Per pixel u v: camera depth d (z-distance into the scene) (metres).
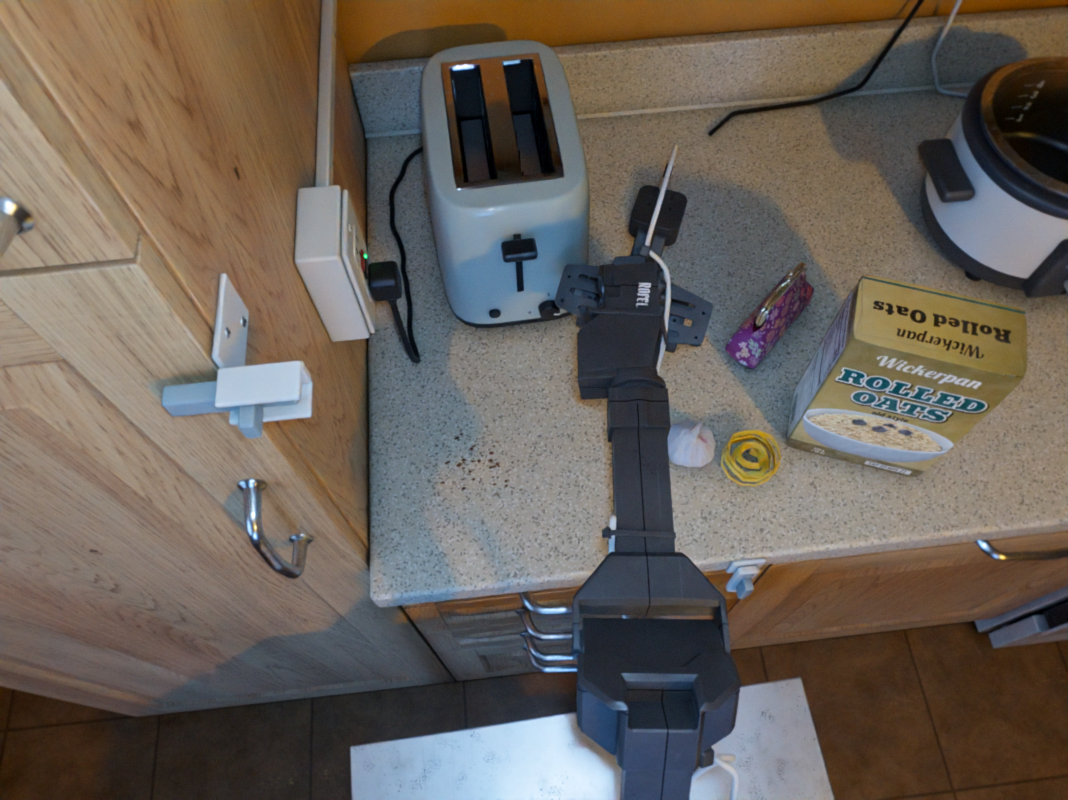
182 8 0.430
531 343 0.897
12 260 0.338
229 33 0.509
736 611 1.189
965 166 0.854
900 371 0.662
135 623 0.888
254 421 0.418
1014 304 0.914
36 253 0.336
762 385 0.869
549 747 0.791
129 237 0.343
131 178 0.348
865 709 1.567
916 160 1.017
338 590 0.851
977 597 1.318
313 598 0.897
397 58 0.972
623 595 0.524
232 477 0.562
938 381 0.659
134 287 0.364
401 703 1.583
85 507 0.584
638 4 0.941
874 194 0.992
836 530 0.792
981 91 0.863
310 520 0.655
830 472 0.821
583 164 0.769
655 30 0.976
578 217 0.772
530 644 1.150
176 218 0.394
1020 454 0.828
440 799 0.770
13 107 0.271
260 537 0.570
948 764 1.518
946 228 0.909
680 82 1.025
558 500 0.811
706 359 0.885
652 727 0.459
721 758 0.501
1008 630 1.507
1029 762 1.518
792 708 0.805
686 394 0.865
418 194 1.000
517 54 0.839
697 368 0.880
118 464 0.531
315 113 0.750
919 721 1.555
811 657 1.614
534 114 0.893
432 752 0.790
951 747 1.532
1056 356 0.881
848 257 0.947
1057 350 0.885
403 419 0.855
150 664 1.086
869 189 0.995
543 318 0.894
